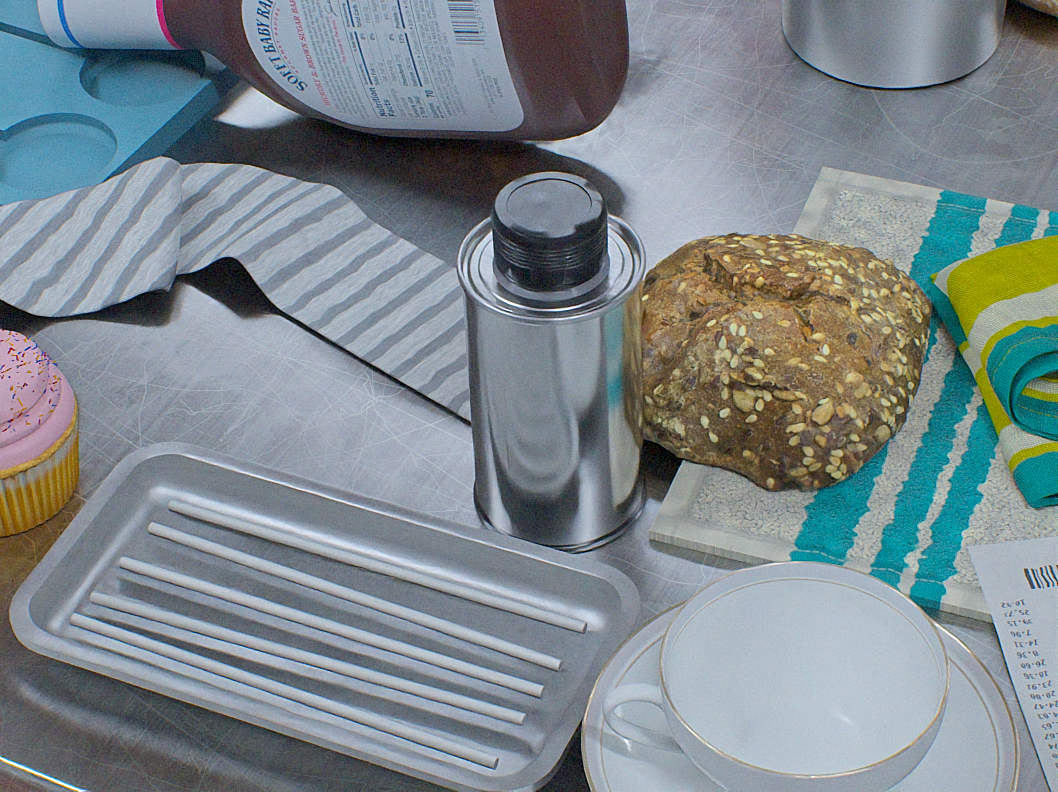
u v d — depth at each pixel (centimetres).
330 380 92.9
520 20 94.6
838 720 78.7
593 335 80.1
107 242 97.3
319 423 91.2
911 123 103.2
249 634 83.6
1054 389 88.6
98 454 90.4
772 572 78.4
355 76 99.6
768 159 101.7
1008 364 87.3
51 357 94.4
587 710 78.4
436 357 93.2
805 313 88.2
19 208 98.2
